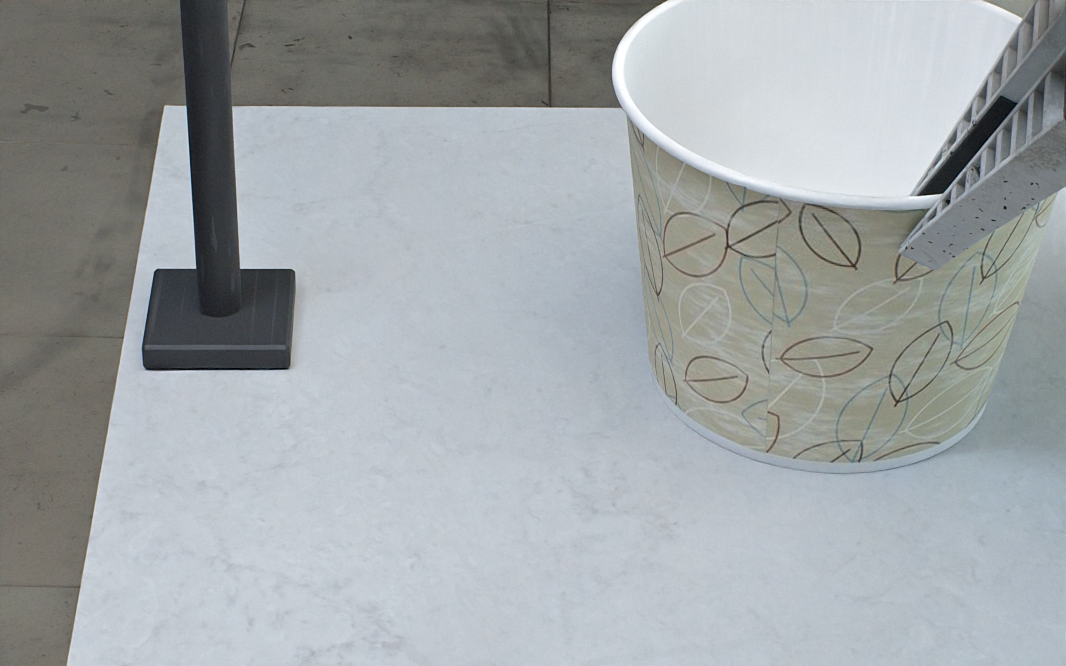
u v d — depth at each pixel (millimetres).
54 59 3047
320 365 994
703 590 884
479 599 876
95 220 2735
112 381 2480
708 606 877
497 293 1043
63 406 2442
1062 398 991
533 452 950
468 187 1115
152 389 977
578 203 1106
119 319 2573
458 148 1144
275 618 864
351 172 1123
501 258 1066
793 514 923
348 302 1033
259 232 1077
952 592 887
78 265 2657
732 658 854
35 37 3094
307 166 1126
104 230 2718
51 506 2309
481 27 3154
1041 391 994
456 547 900
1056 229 1100
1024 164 791
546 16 3186
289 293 1016
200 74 935
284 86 3007
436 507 920
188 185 1109
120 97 2972
